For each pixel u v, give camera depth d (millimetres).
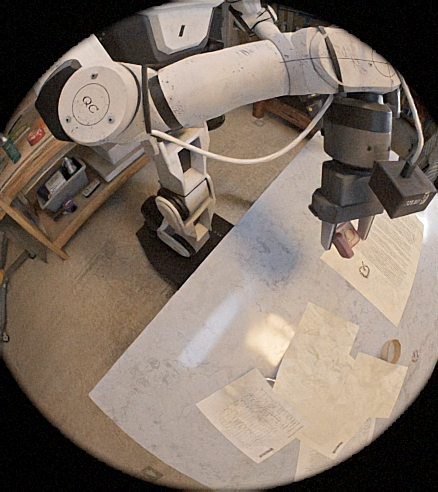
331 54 103
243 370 386
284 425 326
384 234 511
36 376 932
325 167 236
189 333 419
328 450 277
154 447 300
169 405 351
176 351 402
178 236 1004
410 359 355
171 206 682
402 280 451
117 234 1410
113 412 332
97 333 1126
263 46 130
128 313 1188
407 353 364
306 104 1426
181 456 293
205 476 267
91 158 1314
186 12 191
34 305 1167
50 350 1040
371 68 106
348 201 230
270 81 149
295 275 468
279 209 540
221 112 180
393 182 138
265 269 475
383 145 165
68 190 1190
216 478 264
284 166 1659
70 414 851
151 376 377
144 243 1190
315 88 139
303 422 325
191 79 143
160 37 213
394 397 316
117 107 130
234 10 363
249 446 307
